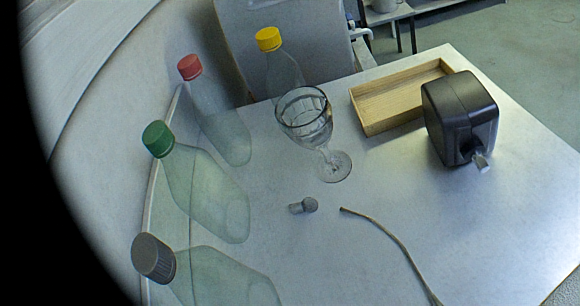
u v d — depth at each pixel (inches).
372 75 21.05
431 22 99.26
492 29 94.61
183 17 15.27
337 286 6.35
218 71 20.61
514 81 69.05
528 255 8.40
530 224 9.98
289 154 12.92
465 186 12.35
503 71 73.11
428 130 15.17
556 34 90.73
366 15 61.50
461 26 96.63
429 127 14.61
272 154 12.58
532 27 95.59
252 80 18.89
